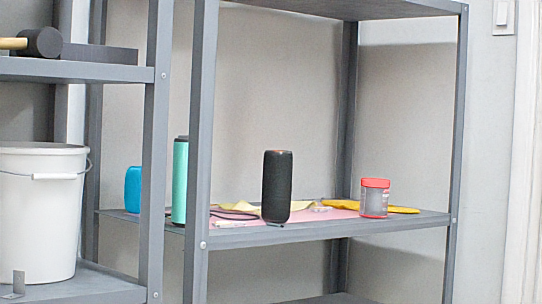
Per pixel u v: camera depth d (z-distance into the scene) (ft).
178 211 5.579
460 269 7.456
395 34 8.038
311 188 8.077
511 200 6.977
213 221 5.991
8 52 5.826
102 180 6.460
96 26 6.157
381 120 8.188
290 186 6.059
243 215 6.421
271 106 7.634
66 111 5.998
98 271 5.398
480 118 7.287
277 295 7.872
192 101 5.207
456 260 7.491
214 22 5.169
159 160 4.974
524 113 6.884
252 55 7.429
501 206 7.120
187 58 6.937
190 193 5.227
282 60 7.685
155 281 5.019
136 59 5.204
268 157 6.013
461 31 7.009
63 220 4.954
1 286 4.762
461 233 7.450
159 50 4.912
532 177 6.879
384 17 7.631
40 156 4.773
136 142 6.653
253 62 7.443
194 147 5.192
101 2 6.102
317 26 7.967
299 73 7.848
